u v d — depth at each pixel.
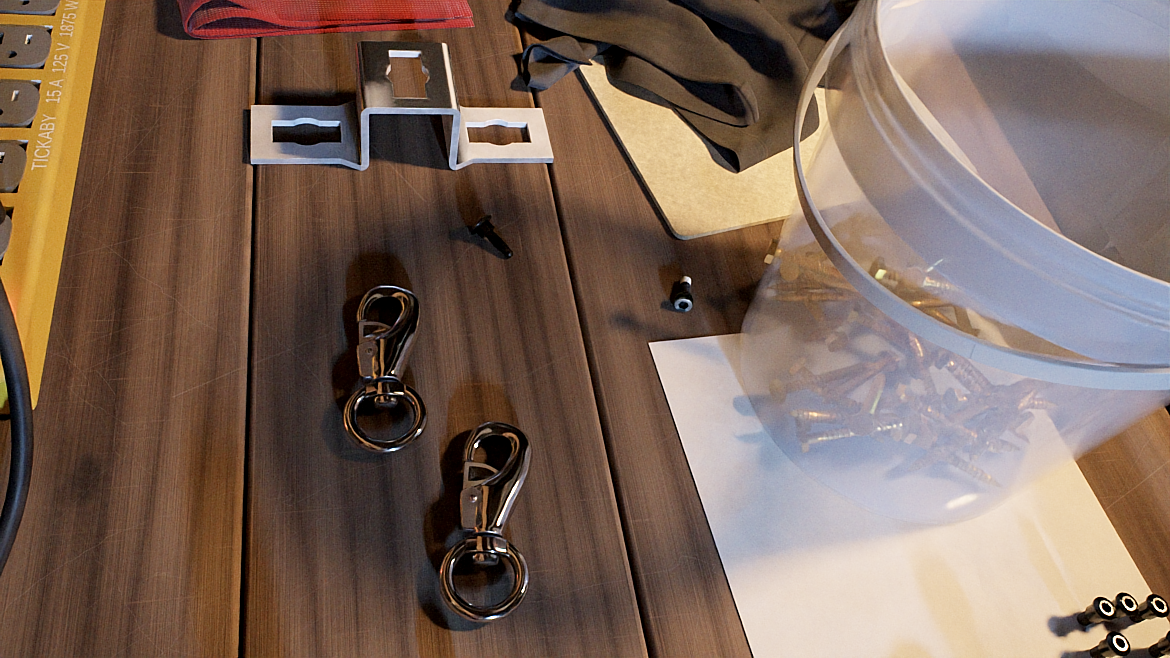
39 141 0.444
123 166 0.488
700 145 0.574
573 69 0.590
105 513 0.384
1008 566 0.447
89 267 0.449
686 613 0.405
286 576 0.382
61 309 0.434
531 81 0.571
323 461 0.414
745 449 0.457
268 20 0.555
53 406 0.406
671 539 0.423
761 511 0.439
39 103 0.457
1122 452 0.501
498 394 0.450
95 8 0.523
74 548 0.374
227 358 0.435
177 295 0.449
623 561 0.413
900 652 0.411
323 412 0.428
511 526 0.413
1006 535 0.456
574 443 0.443
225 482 0.401
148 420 0.410
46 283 0.417
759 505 0.441
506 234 0.510
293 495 0.403
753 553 0.426
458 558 0.391
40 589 0.363
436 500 0.413
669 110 0.588
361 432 0.415
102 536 0.378
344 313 0.461
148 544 0.380
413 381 0.446
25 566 0.366
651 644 0.395
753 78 0.614
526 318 0.480
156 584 0.371
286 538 0.391
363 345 0.439
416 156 0.531
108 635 0.358
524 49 0.609
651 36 0.601
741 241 0.539
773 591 0.417
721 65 0.595
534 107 0.574
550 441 0.441
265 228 0.482
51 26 0.489
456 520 0.410
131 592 0.368
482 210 0.516
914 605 0.426
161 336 0.435
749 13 0.606
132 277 0.451
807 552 0.431
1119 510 0.478
